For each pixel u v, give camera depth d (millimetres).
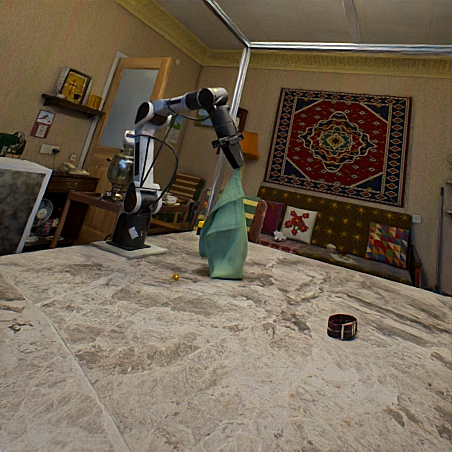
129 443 308
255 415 371
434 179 3587
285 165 4182
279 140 4326
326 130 4161
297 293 814
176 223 3852
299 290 841
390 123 3926
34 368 382
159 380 397
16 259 690
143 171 951
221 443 326
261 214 2134
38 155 2903
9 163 1441
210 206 1443
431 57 3750
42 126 2903
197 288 718
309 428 368
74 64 3155
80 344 440
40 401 338
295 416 382
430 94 3893
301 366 486
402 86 4035
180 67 4685
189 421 345
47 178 1496
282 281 891
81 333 465
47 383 363
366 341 615
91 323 495
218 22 3938
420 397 472
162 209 2086
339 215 3571
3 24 2576
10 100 2661
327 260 2877
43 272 648
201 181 4412
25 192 1432
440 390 501
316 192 3965
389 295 954
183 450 311
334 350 555
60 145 3086
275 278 907
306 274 1013
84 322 494
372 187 3756
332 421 386
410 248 3451
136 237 901
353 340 608
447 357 619
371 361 544
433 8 2867
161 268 805
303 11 3331
